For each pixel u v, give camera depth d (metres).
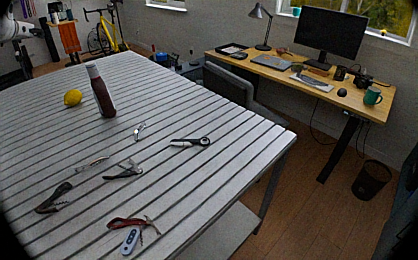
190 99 0.977
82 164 0.629
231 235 1.040
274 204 1.428
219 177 0.602
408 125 1.466
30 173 0.584
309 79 1.405
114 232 0.459
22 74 3.313
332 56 1.742
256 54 1.868
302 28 1.665
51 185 0.555
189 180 0.592
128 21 4.441
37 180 0.565
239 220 1.109
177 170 0.621
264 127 0.800
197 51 3.101
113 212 0.502
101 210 0.504
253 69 1.576
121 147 0.698
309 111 2.136
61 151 0.680
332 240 1.196
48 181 0.566
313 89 1.318
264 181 1.594
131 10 4.134
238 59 1.752
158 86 1.075
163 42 3.710
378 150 1.735
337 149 1.628
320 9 1.502
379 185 1.402
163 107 0.909
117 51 2.986
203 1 2.594
